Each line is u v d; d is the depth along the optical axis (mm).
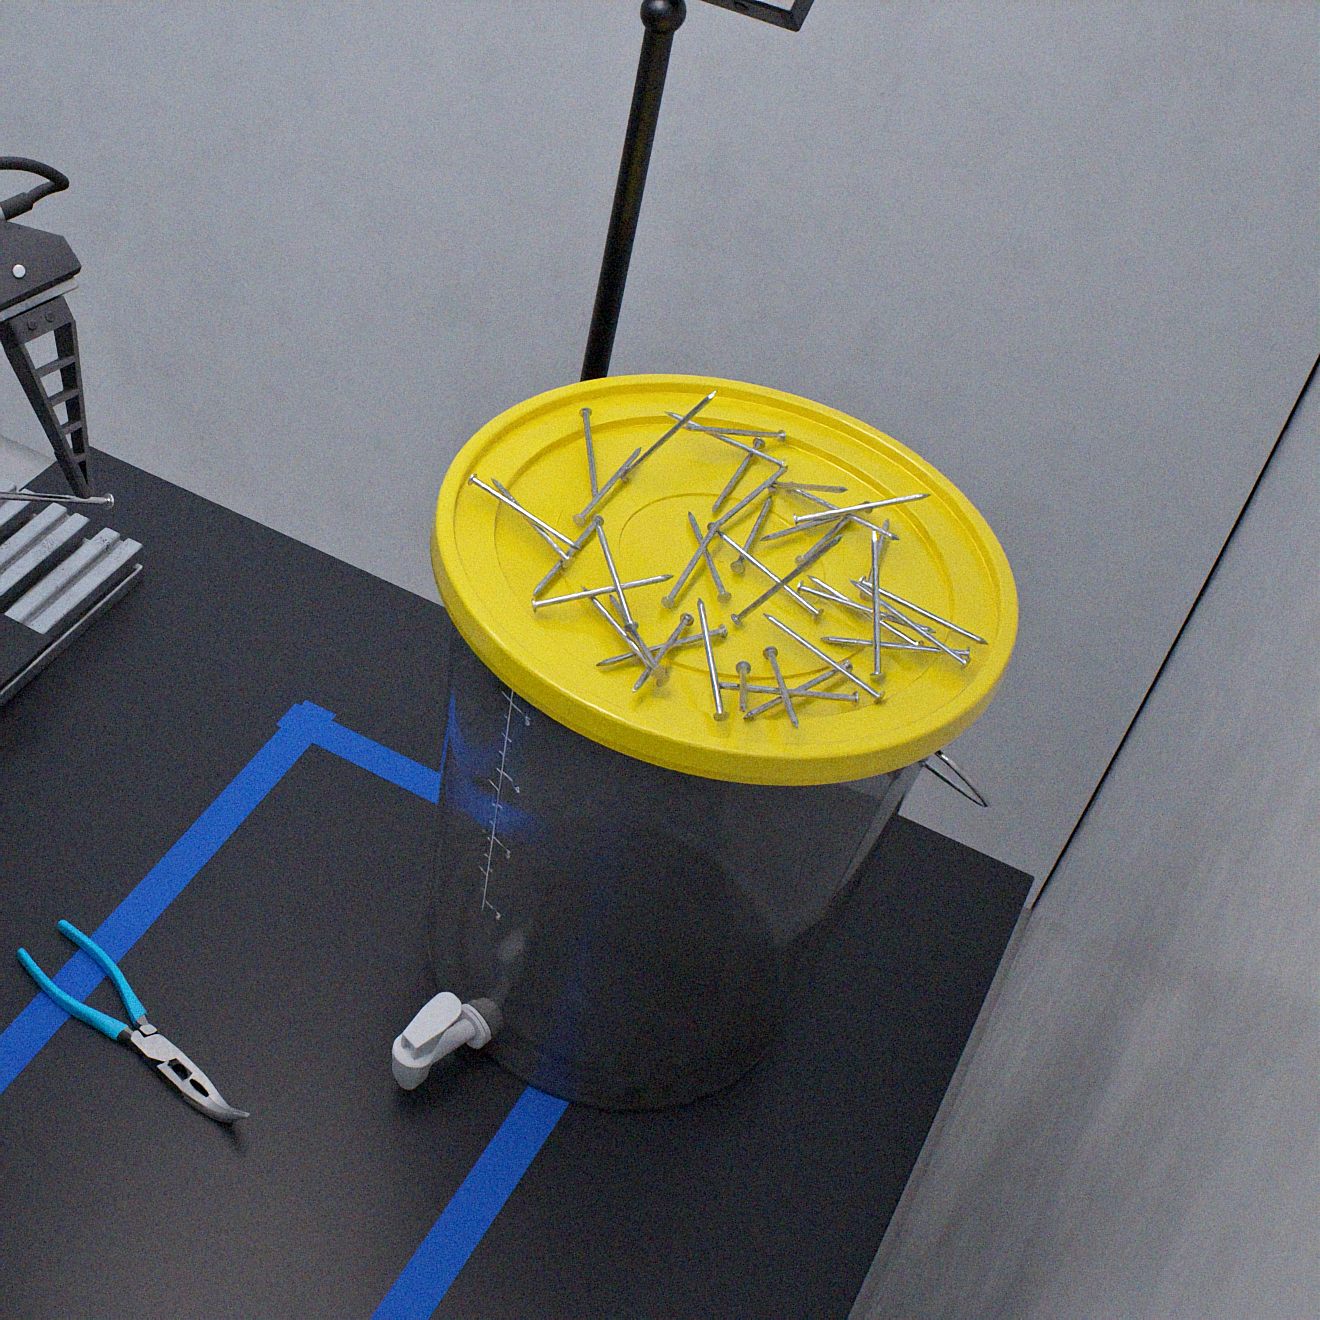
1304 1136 539
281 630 1438
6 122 2448
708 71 1811
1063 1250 863
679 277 1971
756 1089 1123
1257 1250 529
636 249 1983
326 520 2530
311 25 2065
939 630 919
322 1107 1105
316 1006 1163
